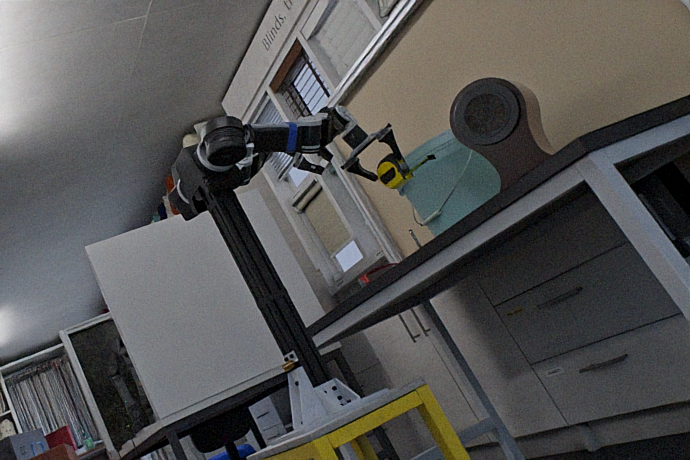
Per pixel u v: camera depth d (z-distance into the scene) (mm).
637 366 2029
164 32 3472
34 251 5409
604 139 1247
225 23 3640
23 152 3944
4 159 3922
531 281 2279
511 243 2143
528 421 2480
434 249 1632
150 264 3092
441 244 1607
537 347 2341
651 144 1282
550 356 2303
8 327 6995
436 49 2240
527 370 2411
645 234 1188
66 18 3047
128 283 3033
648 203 1935
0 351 7713
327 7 3315
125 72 3649
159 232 3169
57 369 8150
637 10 1672
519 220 1411
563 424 2341
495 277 2413
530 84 1980
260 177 4453
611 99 1789
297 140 1704
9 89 3339
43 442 5909
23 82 3337
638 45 1693
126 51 3478
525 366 2414
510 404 2534
